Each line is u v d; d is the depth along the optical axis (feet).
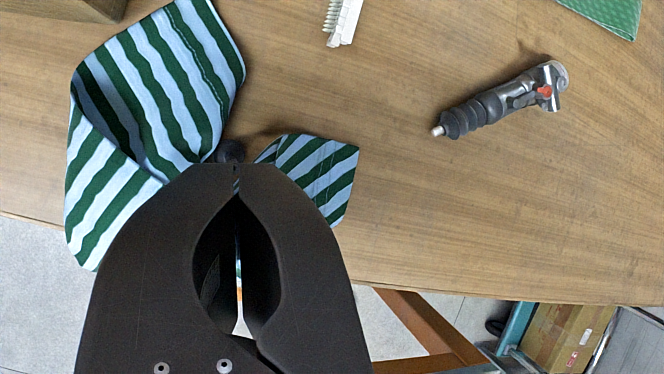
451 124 0.783
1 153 0.605
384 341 4.367
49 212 0.651
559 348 3.794
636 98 1.016
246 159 0.739
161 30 0.635
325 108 0.762
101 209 0.622
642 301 1.239
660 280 1.255
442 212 0.881
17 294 3.149
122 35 0.620
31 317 3.224
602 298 1.142
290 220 0.376
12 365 3.231
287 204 0.401
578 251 1.051
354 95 0.772
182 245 0.329
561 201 0.988
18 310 3.174
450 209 0.886
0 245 3.032
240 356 0.257
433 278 0.911
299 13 0.712
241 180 0.437
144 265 0.304
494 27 0.831
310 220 0.380
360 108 0.781
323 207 0.781
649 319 2.747
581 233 1.039
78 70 0.583
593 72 0.942
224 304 0.467
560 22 0.882
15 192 0.625
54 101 0.620
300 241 0.352
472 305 4.636
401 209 0.850
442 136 0.844
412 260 0.884
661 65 1.032
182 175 0.435
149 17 0.628
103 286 0.280
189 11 0.639
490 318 4.779
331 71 0.751
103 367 0.231
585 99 0.949
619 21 0.894
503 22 0.835
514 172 0.920
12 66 0.584
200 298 0.351
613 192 1.053
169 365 0.243
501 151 0.897
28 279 3.162
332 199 0.787
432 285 0.914
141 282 0.290
